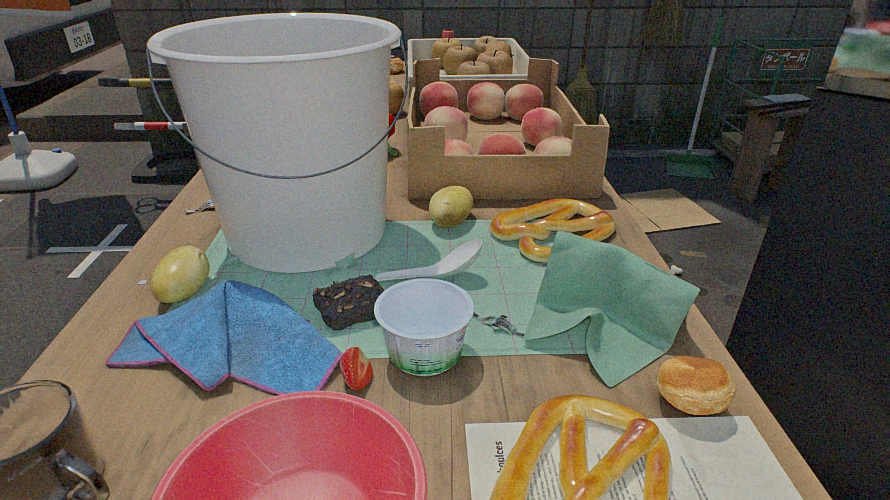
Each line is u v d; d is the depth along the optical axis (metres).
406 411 0.496
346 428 0.435
